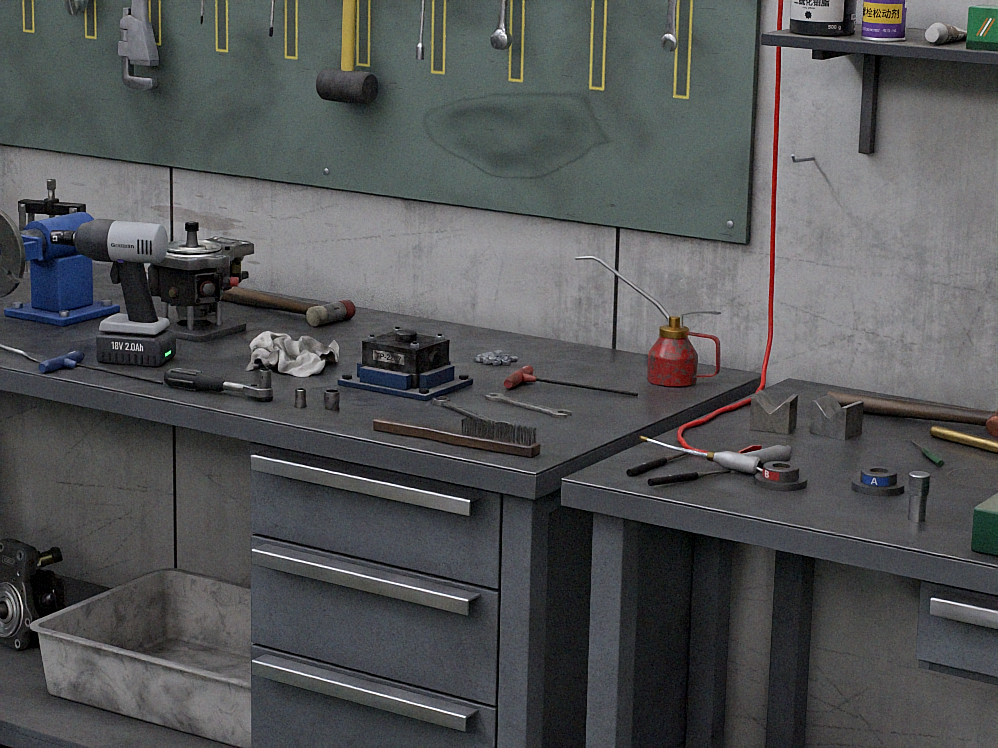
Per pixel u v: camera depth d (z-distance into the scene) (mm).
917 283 3817
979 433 3639
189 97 4521
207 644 4503
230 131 4484
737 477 3383
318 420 3630
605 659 3428
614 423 3649
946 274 3788
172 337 3964
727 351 4026
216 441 4675
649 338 4103
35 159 4788
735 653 4132
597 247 4124
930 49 3473
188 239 4142
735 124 3916
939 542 3115
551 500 3501
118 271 3927
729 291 4002
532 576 3478
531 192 4153
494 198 4196
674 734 4071
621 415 3696
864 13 3544
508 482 3411
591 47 4033
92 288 4292
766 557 4062
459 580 3543
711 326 4033
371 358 3818
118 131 4632
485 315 4276
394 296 4376
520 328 4241
